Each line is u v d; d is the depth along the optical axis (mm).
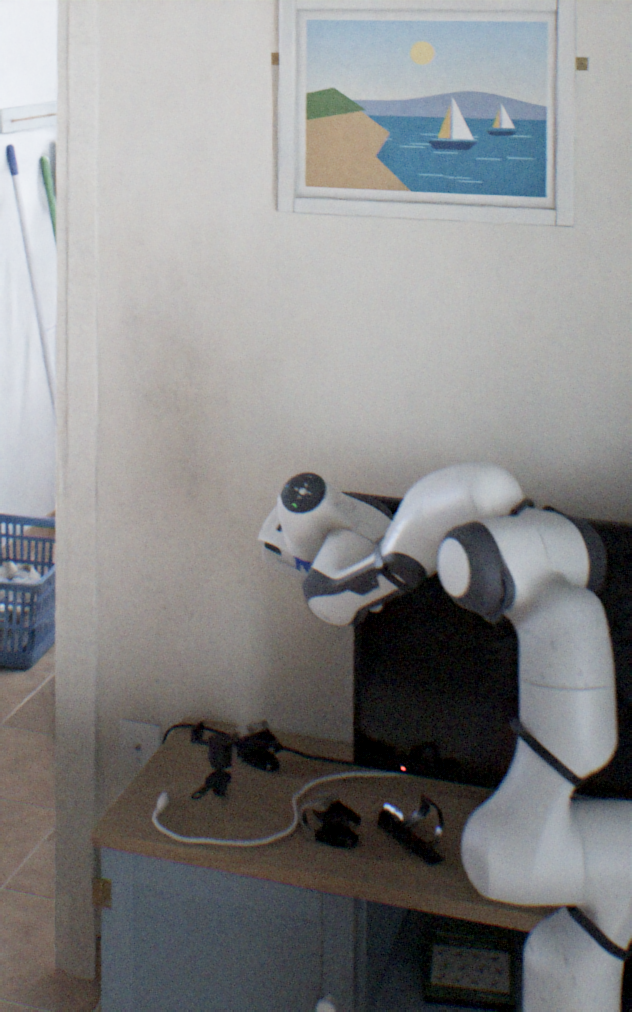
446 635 2545
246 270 2882
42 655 4467
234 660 2903
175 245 2927
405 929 2637
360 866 2419
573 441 2693
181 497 2932
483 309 2739
